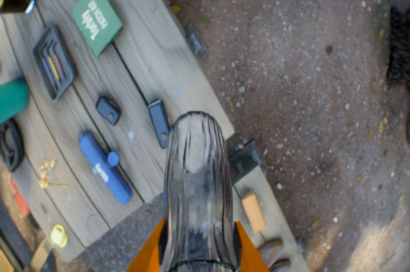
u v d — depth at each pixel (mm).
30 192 550
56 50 450
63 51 430
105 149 516
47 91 447
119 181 508
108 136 508
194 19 1177
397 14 1060
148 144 514
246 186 912
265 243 977
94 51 431
